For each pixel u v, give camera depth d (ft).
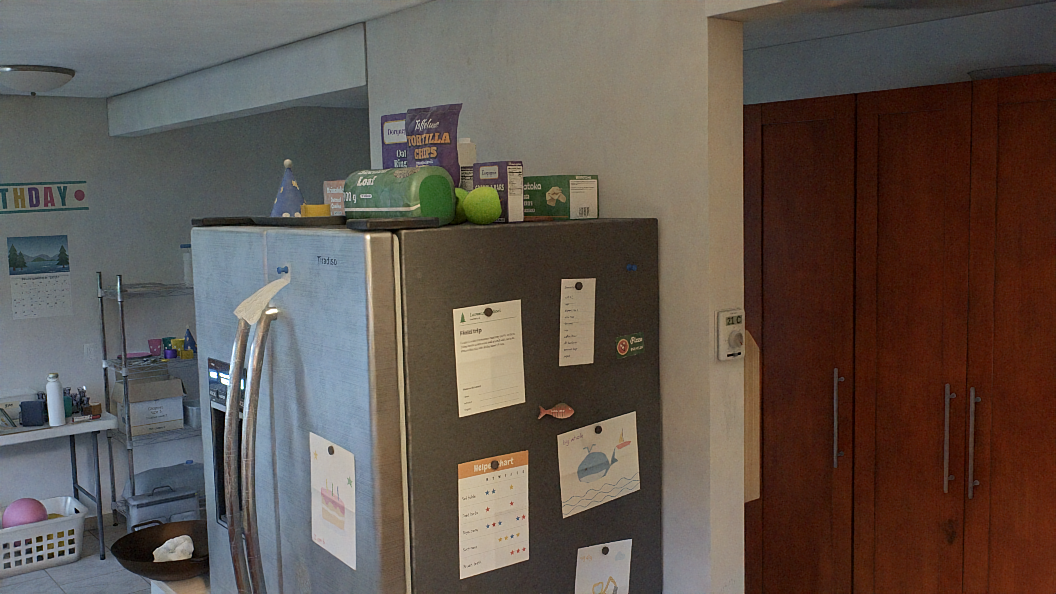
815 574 11.322
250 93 13.416
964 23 11.549
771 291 11.488
